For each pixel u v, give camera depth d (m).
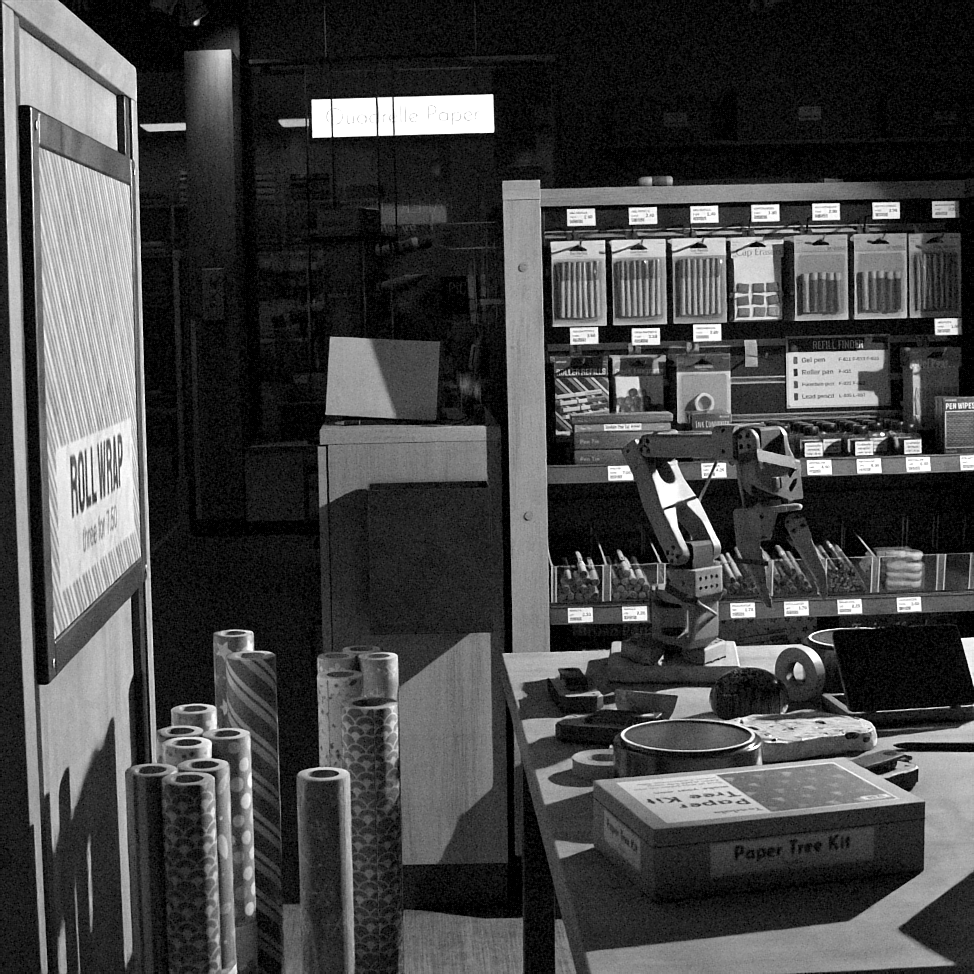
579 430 3.317
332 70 9.497
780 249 3.431
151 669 1.821
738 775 1.268
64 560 1.358
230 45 9.326
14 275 1.227
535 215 3.248
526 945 1.965
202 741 1.346
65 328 1.389
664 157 9.407
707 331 3.356
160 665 5.730
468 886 3.312
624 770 1.384
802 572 3.289
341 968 1.230
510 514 3.266
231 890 1.272
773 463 1.723
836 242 3.388
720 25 9.373
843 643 1.633
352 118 9.378
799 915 1.108
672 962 1.038
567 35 9.413
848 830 1.168
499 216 3.852
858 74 9.345
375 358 3.390
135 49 9.350
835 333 3.518
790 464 1.732
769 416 3.543
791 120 9.126
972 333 3.453
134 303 1.742
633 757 1.373
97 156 1.543
